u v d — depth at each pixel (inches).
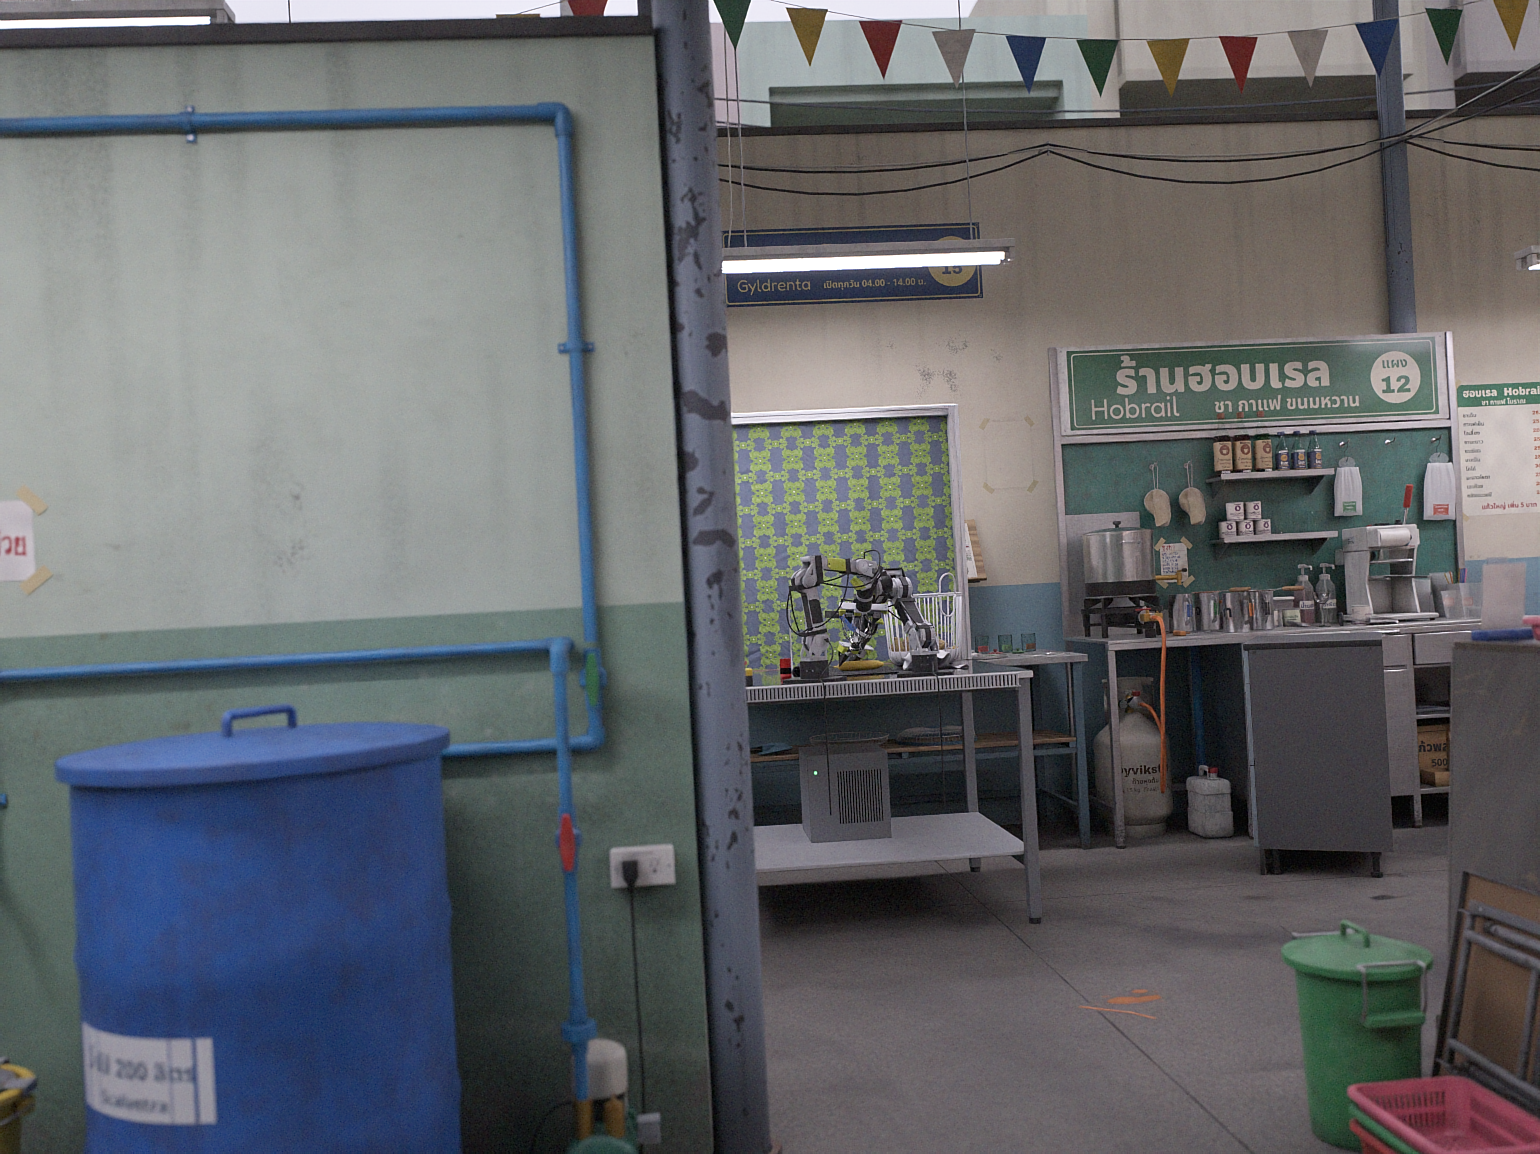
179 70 101.37
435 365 102.67
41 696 100.29
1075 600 242.21
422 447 102.55
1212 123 250.25
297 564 101.78
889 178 245.76
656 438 103.91
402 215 102.56
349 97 102.32
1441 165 253.80
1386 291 252.81
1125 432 242.87
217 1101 76.83
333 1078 78.92
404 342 102.50
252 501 101.56
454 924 102.48
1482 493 253.90
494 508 102.93
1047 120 247.60
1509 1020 103.91
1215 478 240.13
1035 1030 131.94
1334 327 251.98
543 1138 102.87
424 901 85.03
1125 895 186.27
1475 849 111.79
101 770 77.34
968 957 159.27
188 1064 76.83
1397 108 248.43
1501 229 254.62
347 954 79.48
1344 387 246.02
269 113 100.56
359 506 102.16
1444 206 253.79
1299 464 241.14
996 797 246.46
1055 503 247.69
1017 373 247.32
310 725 93.82
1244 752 221.55
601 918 103.32
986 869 208.31
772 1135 109.62
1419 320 253.26
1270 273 251.11
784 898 195.74
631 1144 93.27
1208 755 237.28
